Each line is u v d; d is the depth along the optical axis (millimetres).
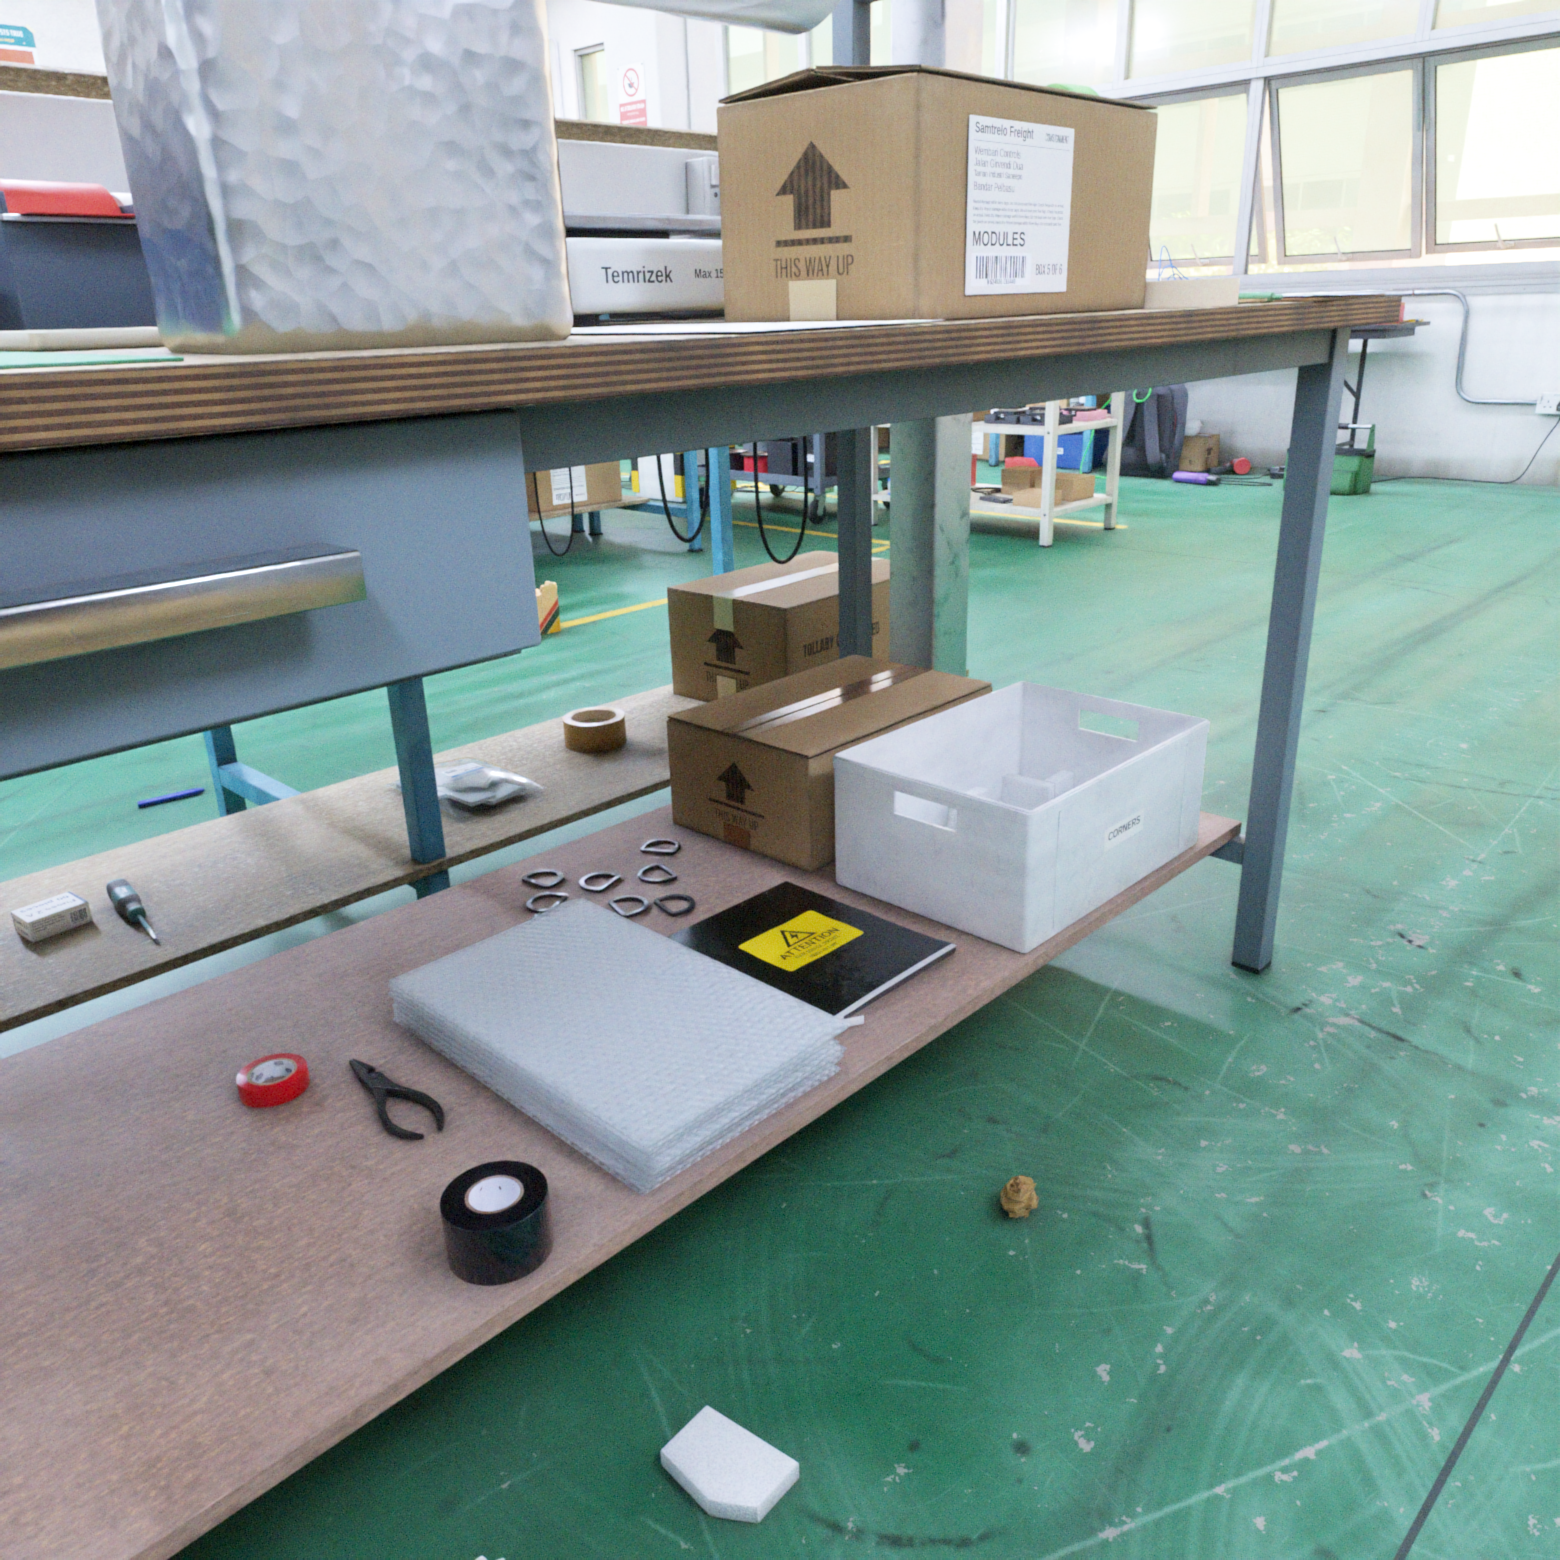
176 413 524
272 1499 1004
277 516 592
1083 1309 1163
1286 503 1514
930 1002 1292
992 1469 1009
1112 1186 1320
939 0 1782
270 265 623
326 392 567
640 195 1568
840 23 1765
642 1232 1006
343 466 609
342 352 628
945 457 2013
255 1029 1282
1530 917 1849
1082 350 994
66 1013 1715
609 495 4815
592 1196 1026
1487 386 5679
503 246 711
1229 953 1773
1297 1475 998
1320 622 3488
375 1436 1056
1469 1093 1455
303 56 616
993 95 943
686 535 5106
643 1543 958
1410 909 1883
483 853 1769
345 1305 923
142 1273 961
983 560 4446
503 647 699
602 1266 1232
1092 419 4733
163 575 543
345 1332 899
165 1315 920
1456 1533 950
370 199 653
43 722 540
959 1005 1285
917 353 852
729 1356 1123
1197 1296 1174
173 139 608
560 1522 977
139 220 660
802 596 2244
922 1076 1514
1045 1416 1054
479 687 3133
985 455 7140
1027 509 4655
